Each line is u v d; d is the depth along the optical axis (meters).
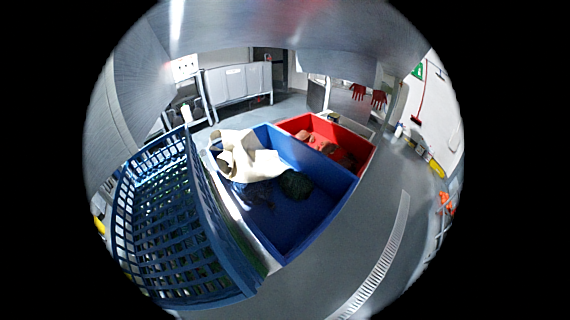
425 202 0.417
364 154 0.668
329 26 0.144
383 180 0.773
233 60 1.789
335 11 0.072
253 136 0.695
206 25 0.114
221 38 0.230
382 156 1.012
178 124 1.263
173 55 0.207
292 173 0.578
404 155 0.994
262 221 0.455
